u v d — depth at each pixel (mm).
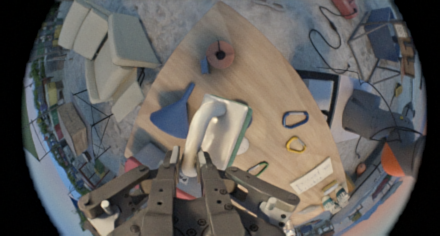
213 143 140
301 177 397
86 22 296
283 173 399
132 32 642
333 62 837
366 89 352
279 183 425
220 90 300
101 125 1395
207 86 298
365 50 659
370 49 620
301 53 865
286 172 397
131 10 749
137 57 660
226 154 133
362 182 986
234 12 223
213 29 243
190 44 260
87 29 350
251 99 303
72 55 888
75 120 664
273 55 256
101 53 577
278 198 55
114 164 1785
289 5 695
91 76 615
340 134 470
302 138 336
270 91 291
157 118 237
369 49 627
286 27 792
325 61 841
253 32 239
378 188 1323
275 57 258
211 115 111
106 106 1235
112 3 651
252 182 72
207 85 297
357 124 336
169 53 956
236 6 762
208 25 240
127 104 741
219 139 138
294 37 818
